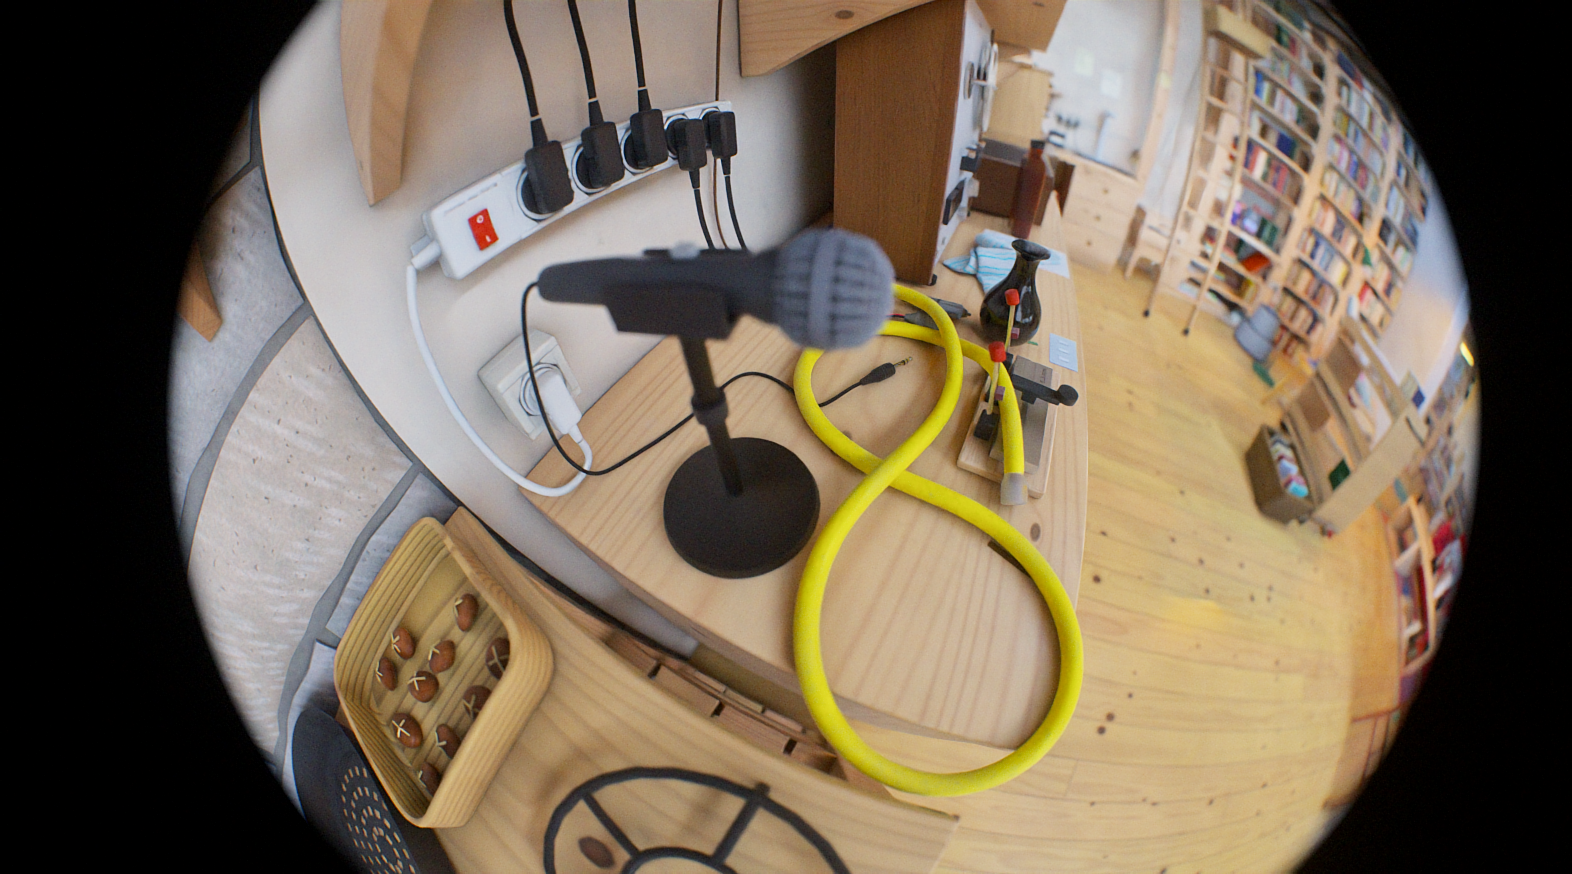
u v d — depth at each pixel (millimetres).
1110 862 366
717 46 303
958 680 225
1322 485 816
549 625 203
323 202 76
